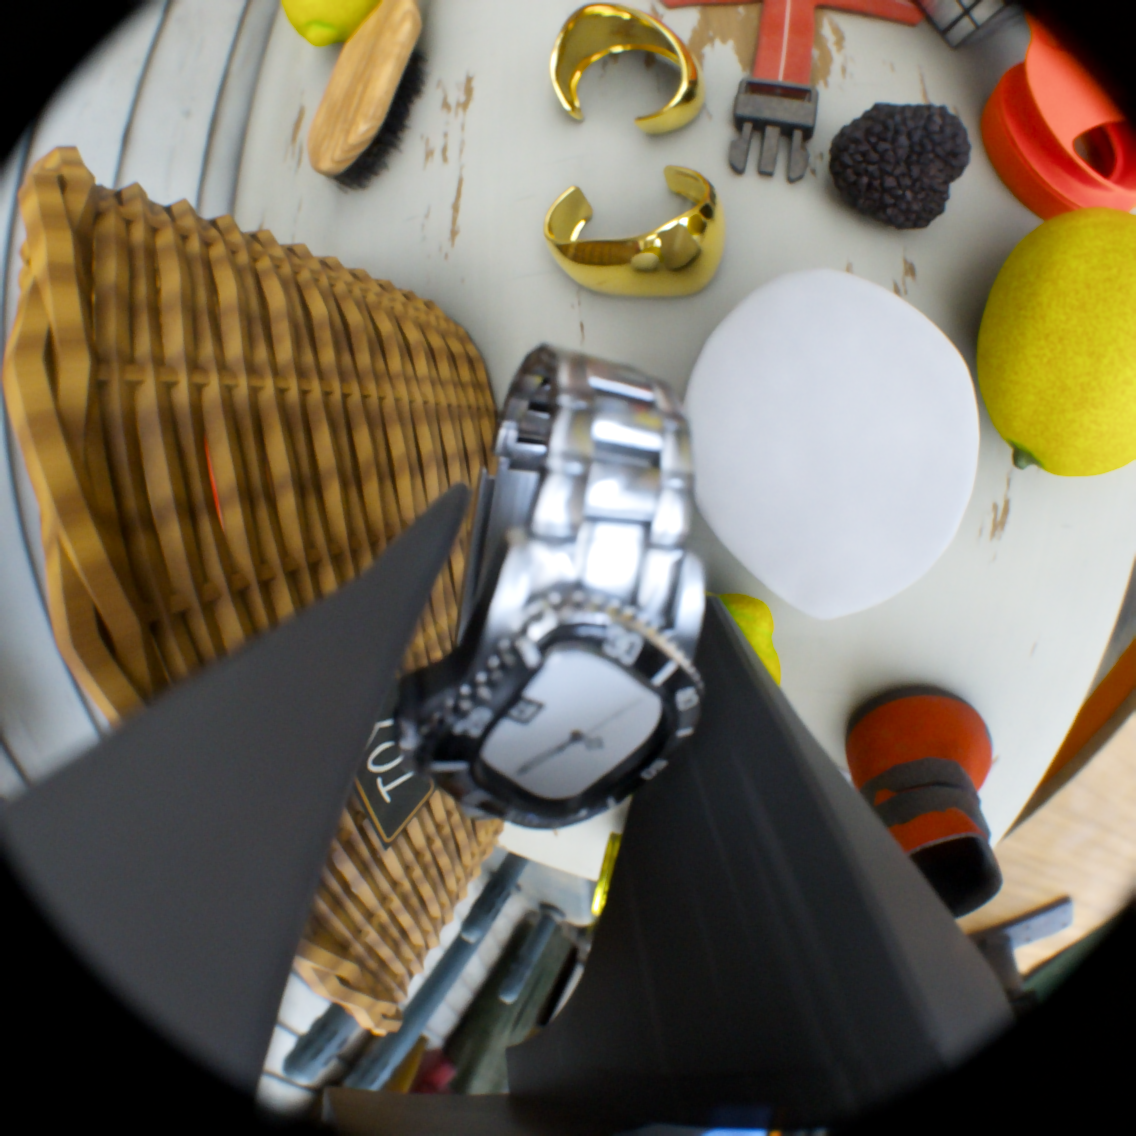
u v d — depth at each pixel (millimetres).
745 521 91
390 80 141
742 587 167
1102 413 58
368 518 112
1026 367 73
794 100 101
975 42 67
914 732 119
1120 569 96
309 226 214
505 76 147
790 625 163
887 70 90
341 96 148
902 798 90
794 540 87
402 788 110
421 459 136
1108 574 99
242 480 73
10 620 129
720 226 118
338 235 206
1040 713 120
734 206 133
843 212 118
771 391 82
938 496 72
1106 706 149
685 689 52
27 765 121
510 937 842
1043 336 66
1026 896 165
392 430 121
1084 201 63
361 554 108
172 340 58
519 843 270
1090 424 62
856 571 82
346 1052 299
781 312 77
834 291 72
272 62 200
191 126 183
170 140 174
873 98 97
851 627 153
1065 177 63
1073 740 164
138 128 147
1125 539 93
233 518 71
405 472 125
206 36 150
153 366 53
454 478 152
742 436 86
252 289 78
